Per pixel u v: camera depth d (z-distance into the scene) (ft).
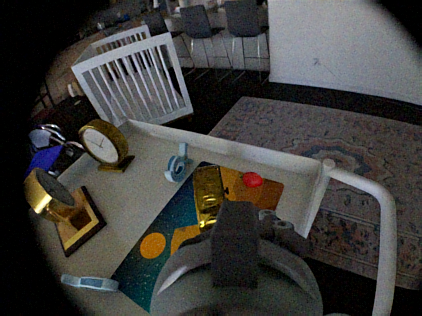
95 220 1.129
